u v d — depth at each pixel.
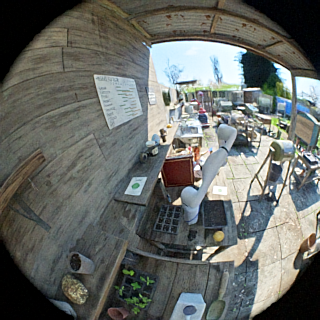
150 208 0.810
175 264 0.389
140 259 0.435
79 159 0.319
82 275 0.131
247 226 1.027
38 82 0.101
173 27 0.564
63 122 0.243
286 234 0.554
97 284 0.118
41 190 0.166
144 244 0.711
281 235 0.606
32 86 0.085
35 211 0.128
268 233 0.769
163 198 0.907
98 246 0.235
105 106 0.426
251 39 0.350
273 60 0.446
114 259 0.201
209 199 0.804
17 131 0.083
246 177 1.740
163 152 0.756
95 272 0.154
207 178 0.492
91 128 0.369
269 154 1.017
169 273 0.348
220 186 0.881
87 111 0.338
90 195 0.355
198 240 0.553
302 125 1.025
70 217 0.248
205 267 0.336
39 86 0.112
